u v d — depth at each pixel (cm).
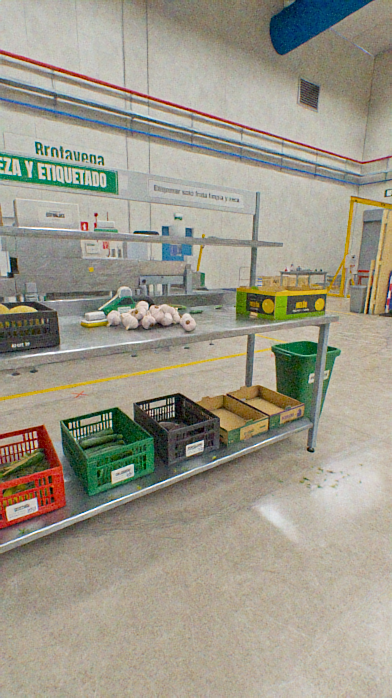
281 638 107.0
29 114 803.5
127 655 101.7
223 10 1017.1
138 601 117.8
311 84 1271.7
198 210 1116.4
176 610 115.0
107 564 131.8
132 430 168.6
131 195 175.2
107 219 956.2
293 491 175.5
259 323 161.4
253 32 1089.2
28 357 102.4
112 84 874.8
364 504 166.9
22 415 254.3
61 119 842.4
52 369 359.7
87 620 111.4
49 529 123.8
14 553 136.0
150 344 125.2
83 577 126.3
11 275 368.8
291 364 233.9
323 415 262.8
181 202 192.0
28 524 124.6
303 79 1241.3
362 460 204.0
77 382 323.5
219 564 132.7
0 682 94.8
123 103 915.5
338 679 96.8
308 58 1237.6
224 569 130.6
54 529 124.9
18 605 115.8
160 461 164.7
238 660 100.9
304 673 98.0
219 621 111.7
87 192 162.9
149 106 955.7
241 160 1165.6
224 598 119.4
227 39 1044.3
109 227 160.9
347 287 1099.9
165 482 150.4
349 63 1360.1
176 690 93.7
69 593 120.2
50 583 123.8
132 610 114.8
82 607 115.5
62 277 345.4
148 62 928.9
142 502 165.7
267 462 200.3
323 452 211.8
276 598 119.7
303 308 179.7
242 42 1075.0
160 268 406.7
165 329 144.0
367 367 384.9
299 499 169.6
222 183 1146.0
